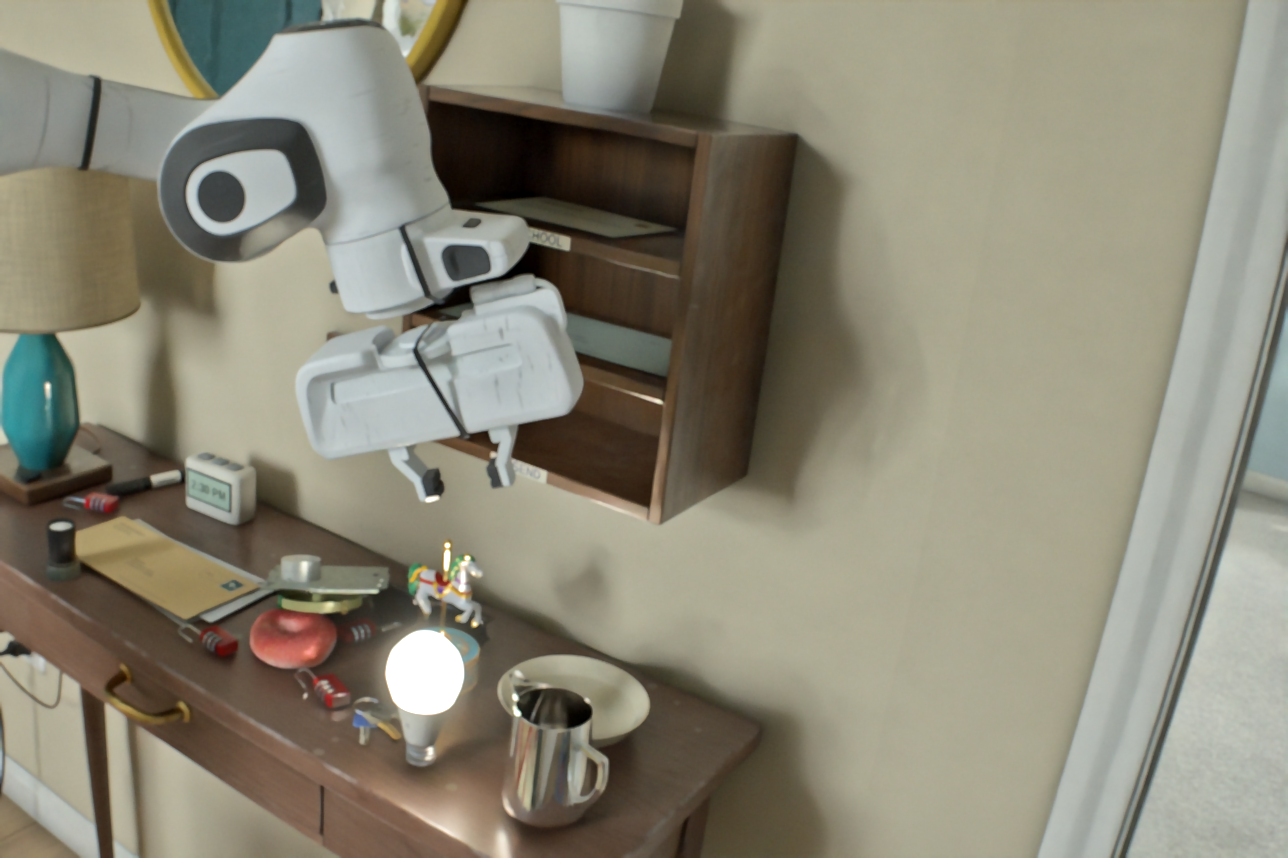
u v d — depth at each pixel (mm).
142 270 1512
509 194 1126
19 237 1221
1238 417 864
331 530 1420
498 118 1094
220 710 1048
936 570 1031
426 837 937
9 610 1298
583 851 928
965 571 1017
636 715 1090
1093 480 943
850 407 1041
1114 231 892
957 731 1053
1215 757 2758
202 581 1234
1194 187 853
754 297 1017
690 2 1034
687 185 1067
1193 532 899
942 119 943
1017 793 1034
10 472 1373
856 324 1022
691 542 1157
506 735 1065
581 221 1029
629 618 1216
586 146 1113
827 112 993
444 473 1304
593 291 1144
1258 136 808
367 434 830
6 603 1298
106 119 796
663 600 1189
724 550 1140
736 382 1030
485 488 1278
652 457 1086
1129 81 860
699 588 1164
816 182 1012
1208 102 833
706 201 895
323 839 1070
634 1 929
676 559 1170
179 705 1134
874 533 1055
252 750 1092
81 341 1621
